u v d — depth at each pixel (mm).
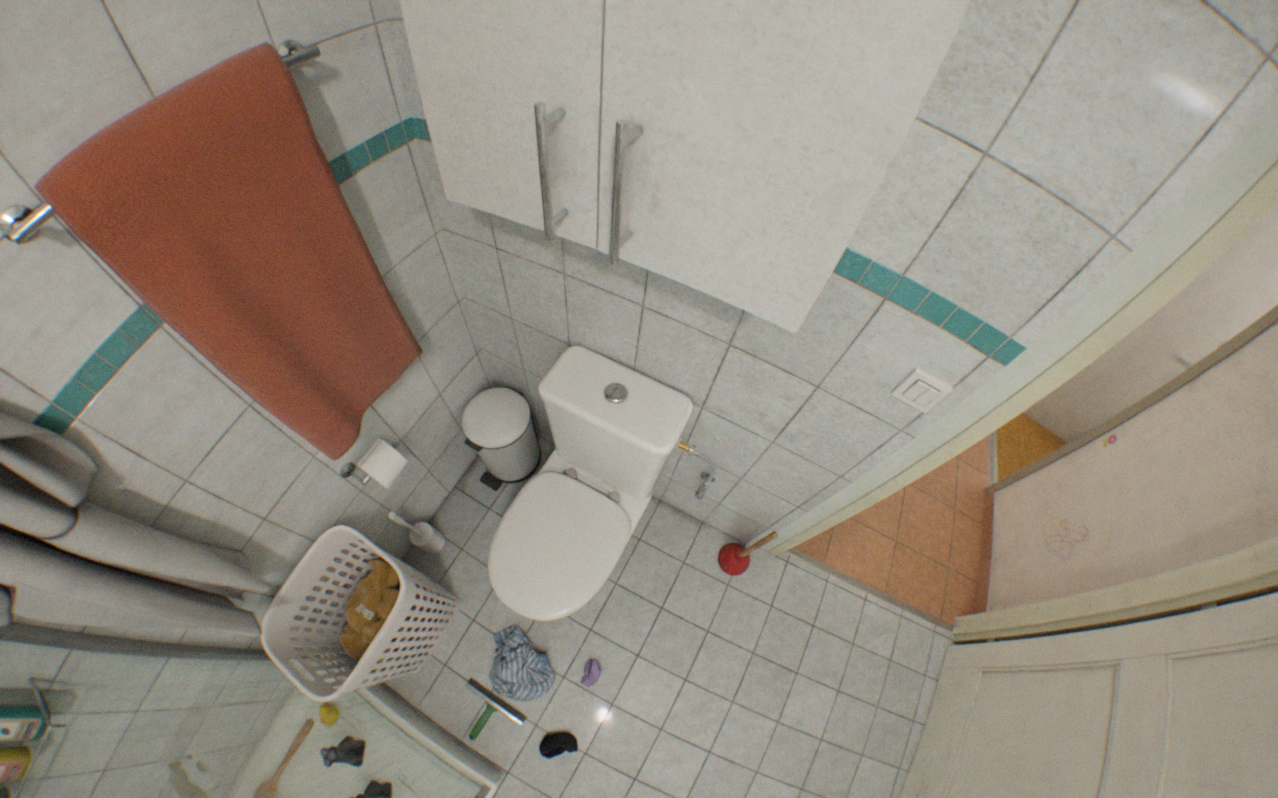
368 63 536
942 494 1761
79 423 350
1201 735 348
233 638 762
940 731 1129
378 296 742
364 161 650
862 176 287
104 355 364
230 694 779
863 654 1382
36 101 162
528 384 1416
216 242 407
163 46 258
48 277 257
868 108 243
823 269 376
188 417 533
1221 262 836
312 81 471
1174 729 414
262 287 508
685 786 1134
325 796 902
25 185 192
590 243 504
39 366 277
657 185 393
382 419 1061
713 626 1428
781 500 1183
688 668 1347
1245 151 143
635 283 795
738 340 780
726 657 1372
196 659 656
